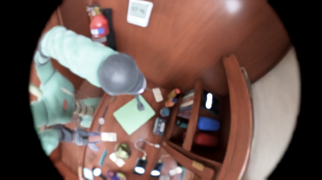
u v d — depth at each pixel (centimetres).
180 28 22.1
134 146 39.6
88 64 8.3
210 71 34.1
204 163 13.7
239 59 21.9
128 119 44.5
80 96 88.8
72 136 13.1
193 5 13.6
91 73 9.1
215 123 31.3
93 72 9.3
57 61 29.7
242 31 13.0
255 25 7.9
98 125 35.9
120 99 48.2
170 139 44.8
